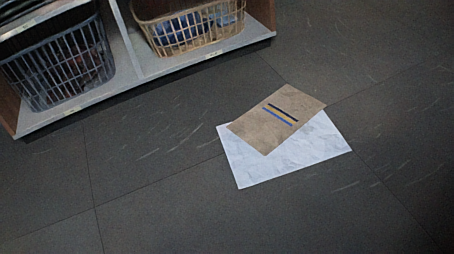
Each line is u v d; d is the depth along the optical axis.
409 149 0.736
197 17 1.077
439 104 0.829
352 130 0.809
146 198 0.741
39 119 0.903
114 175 0.804
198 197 0.728
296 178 0.730
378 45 1.077
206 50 1.033
